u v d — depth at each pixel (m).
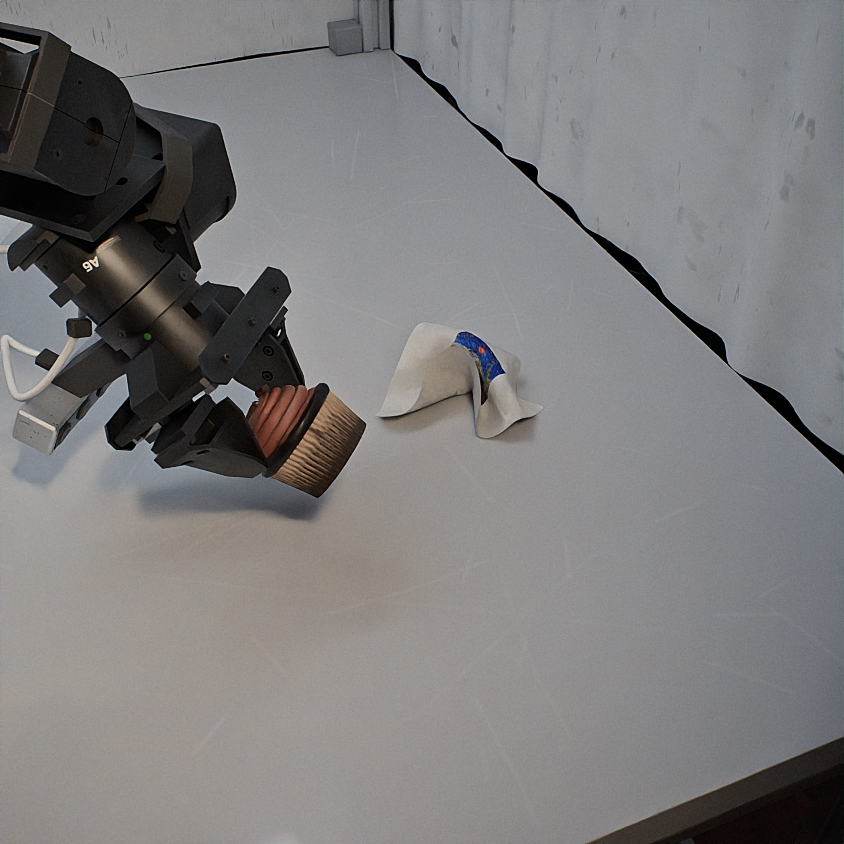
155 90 1.271
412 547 0.656
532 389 0.785
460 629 0.603
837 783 0.717
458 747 0.542
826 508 0.680
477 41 1.117
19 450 0.735
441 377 0.748
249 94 1.257
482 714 0.557
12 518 0.680
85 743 0.546
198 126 0.546
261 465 0.551
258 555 0.652
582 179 0.973
